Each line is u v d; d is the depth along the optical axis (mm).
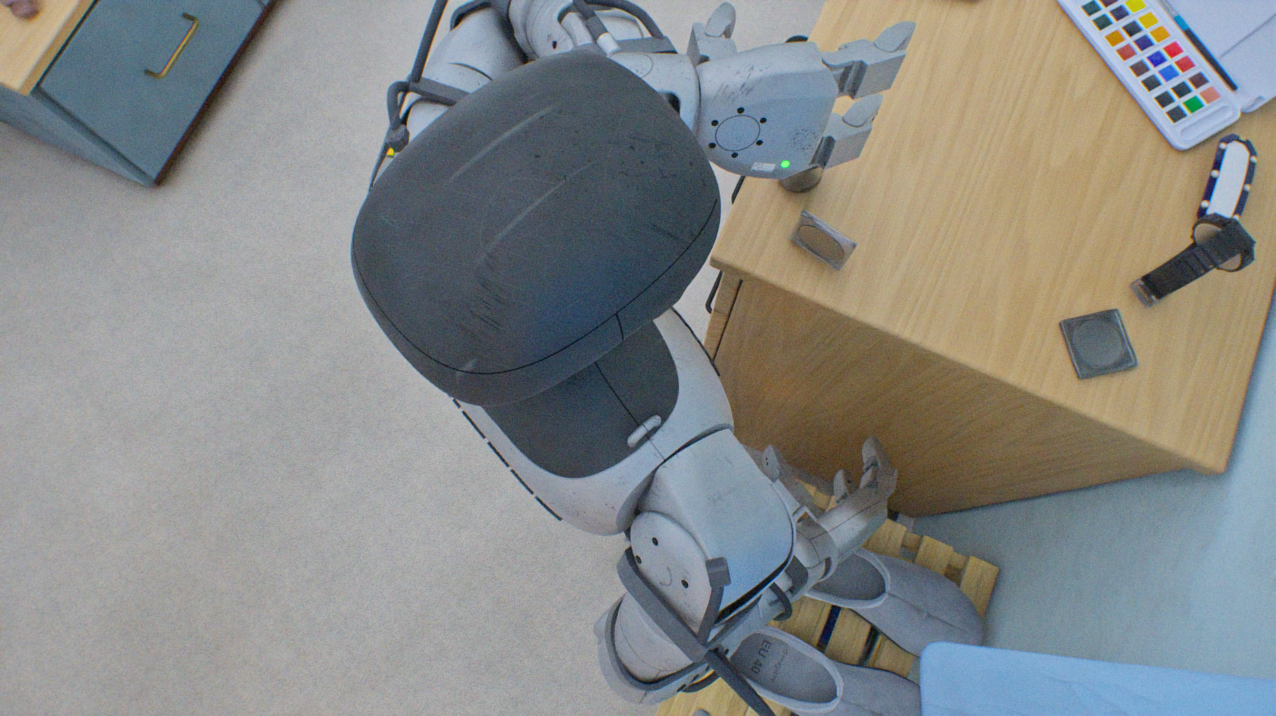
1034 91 738
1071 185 716
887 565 935
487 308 283
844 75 517
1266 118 732
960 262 700
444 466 1579
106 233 1695
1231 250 611
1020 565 978
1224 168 705
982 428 848
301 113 1759
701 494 451
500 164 282
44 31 1296
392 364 1627
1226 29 723
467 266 280
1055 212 710
